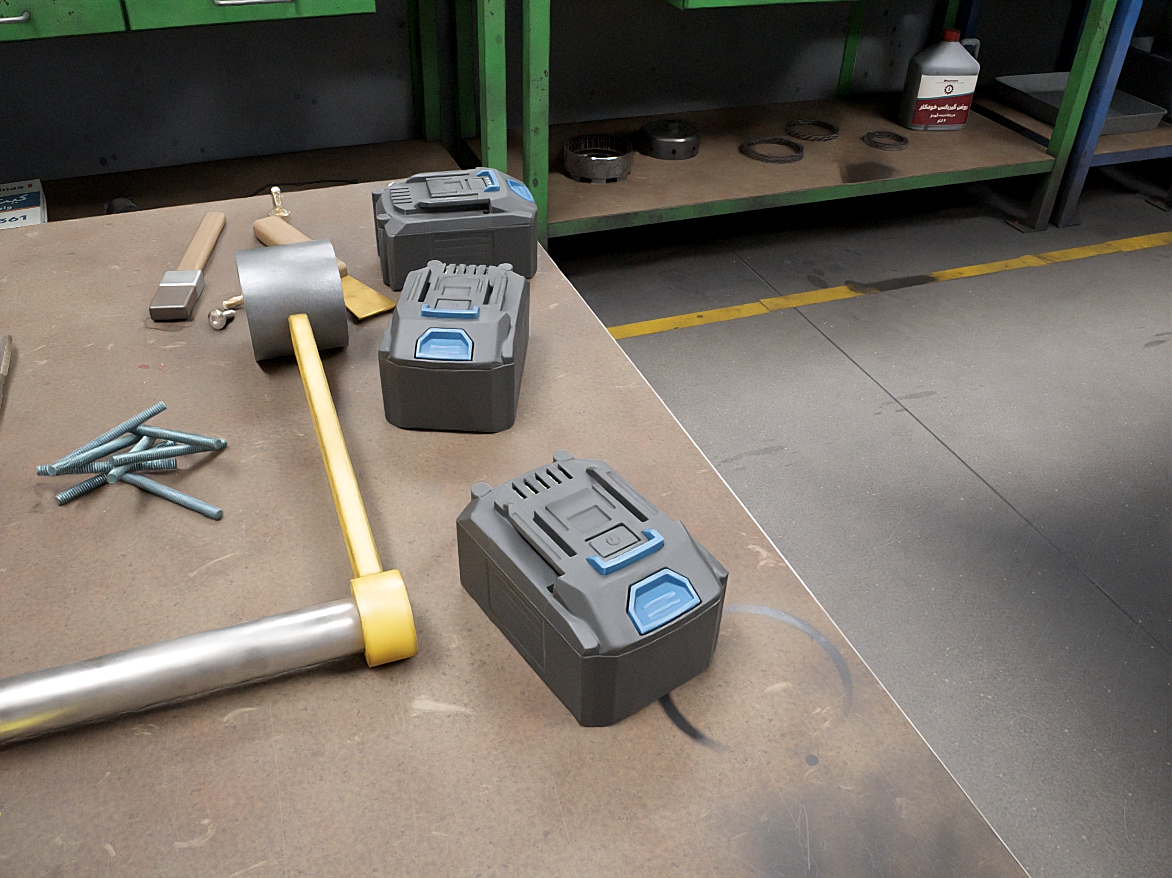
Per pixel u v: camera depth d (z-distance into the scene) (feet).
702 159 8.352
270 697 1.404
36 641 1.469
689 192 7.763
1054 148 8.724
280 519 1.711
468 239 2.343
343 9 5.860
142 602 1.542
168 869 1.188
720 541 1.704
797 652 1.507
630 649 1.298
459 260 2.370
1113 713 4.667
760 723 1.398
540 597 1.349
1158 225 9.419
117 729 1.349
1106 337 7.603
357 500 1.591
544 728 1.379
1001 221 9.326
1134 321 7.831
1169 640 5.057
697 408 6.625
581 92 8.919
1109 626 5.128
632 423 1.976
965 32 9.856
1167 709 4.692
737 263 8.389
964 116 9.155
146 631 1.494
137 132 7.715
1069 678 4.837
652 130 8.366
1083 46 8.202
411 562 1.637
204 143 7.957
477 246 2.360
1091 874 3.991
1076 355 7.364
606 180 7.903
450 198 2.323
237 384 2.041
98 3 5.358
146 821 1.239
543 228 7.215
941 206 9.558
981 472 6.163
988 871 1.222
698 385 6.851
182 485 1.775
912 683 4.788
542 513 1.429
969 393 6.888
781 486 5.987
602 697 1.345
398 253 2.316
